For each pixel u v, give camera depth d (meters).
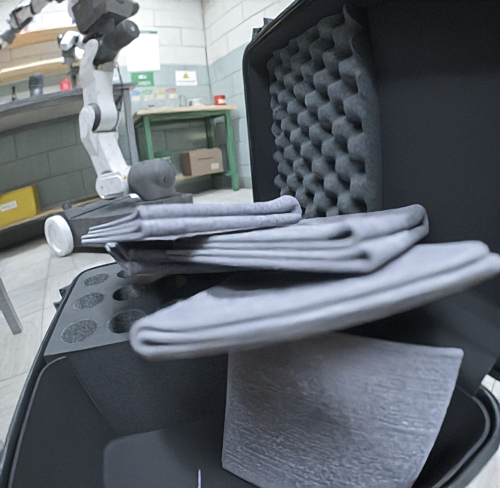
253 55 0.422
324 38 0.294
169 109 1.753
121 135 1.967
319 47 0.303
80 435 0.223
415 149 0.251
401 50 0.219
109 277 0.410
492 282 0.188
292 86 0.399
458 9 0.135
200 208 0.216
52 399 0.202
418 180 0.259
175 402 0.298
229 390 0.243
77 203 1.568
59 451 0.167
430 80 0.202
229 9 1.750
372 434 0.162
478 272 0.091
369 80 0.266
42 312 0.632
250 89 0.457
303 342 0.204
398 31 0.210
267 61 0.442
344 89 0.296
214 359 0.297
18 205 1.301
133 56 1.810
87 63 0.913
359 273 0.144
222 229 0.224
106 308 0.315
